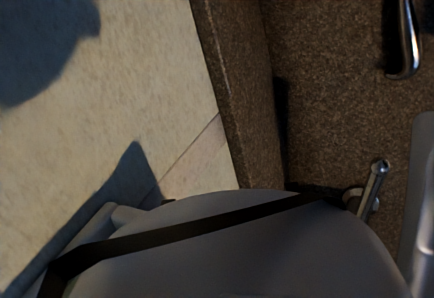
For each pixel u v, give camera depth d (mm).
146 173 278
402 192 425
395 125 380
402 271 500
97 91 229
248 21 356
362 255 59
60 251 213
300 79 406
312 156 462
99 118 233
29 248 194
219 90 341
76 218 223
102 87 232
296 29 373
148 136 276
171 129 299
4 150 177
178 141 309
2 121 174
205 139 341
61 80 204
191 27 308
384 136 395
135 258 62
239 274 52
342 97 394
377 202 446
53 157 205
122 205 235
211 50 318
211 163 357
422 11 296
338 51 364
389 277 56
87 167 228
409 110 361
